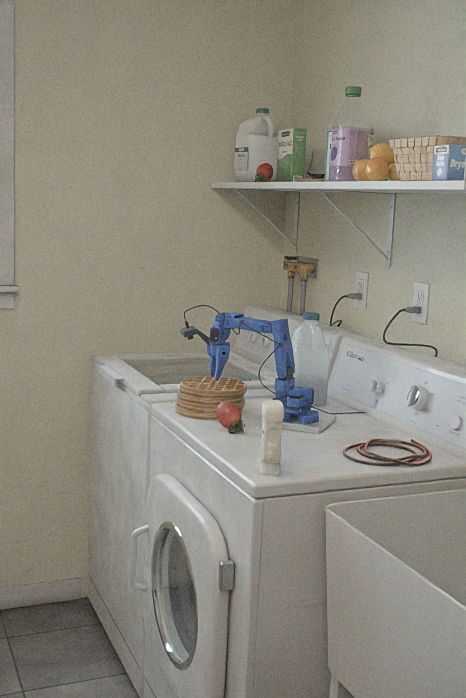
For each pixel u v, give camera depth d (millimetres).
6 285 2811
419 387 2061
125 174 2911
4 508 2955
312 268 2944
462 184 1730
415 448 1964
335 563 1652
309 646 1782
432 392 2046
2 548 2977
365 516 1733
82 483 3047
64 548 3064
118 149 2887
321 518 1738
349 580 1605
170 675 2062
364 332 2667
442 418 1990
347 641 1633
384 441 1978
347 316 2762
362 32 2633
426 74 2334
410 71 2404
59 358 2936
